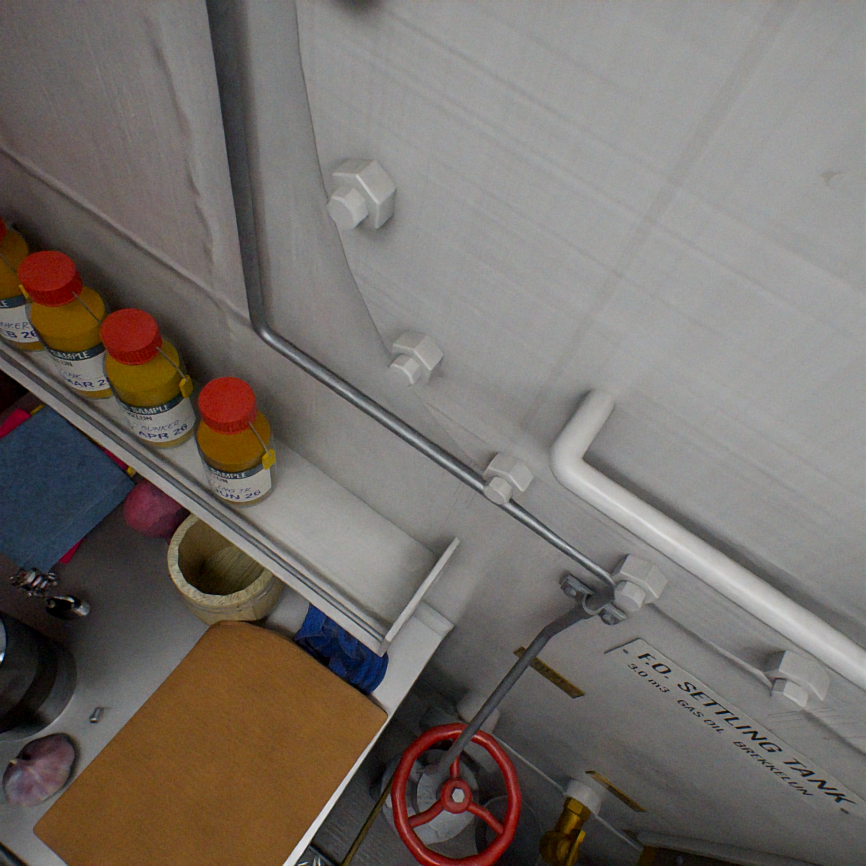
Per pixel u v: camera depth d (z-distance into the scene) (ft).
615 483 0.910
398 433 1.552
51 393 2.030
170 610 2.589
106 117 1.417
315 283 1.402
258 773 2.381
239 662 2.471
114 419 2.186
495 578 1.992
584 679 2.157
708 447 0.929
